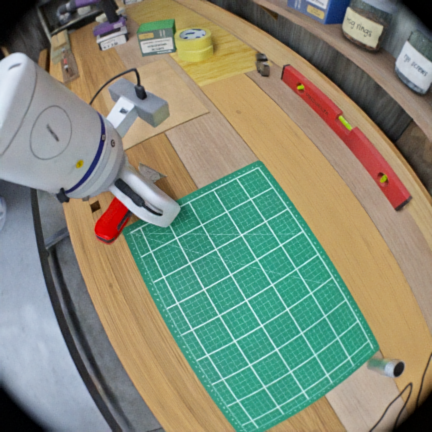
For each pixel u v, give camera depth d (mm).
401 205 425
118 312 384
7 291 529
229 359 353
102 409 438
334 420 293
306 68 536
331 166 491
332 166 493
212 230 438
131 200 262
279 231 436
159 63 633
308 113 550
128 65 645
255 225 441
